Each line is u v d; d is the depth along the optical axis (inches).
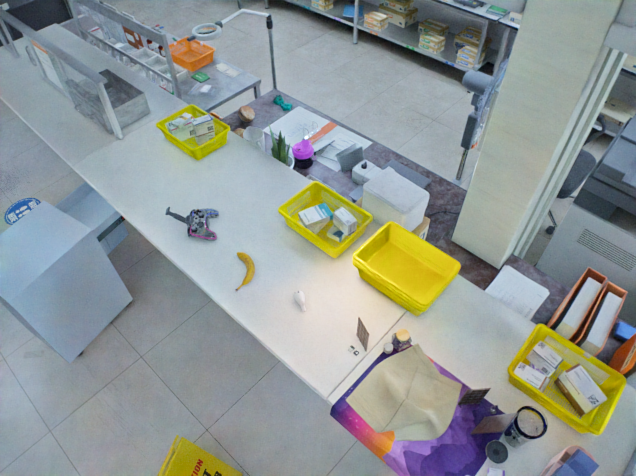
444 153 143.85
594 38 47.05
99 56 109.59
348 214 69.09
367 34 195.73
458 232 80.76
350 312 62.50
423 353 58.25
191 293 111.48
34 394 94.86
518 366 53.25
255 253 69.25
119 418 91.80
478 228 76.72
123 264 117.38
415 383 55.35
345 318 61.91
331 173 94.89
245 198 76.75
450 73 174.68
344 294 64.37
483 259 80.27
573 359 57.29
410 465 49.56
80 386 96.18
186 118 84.46
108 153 85.09
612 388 52.98
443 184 92.44
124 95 97.00
